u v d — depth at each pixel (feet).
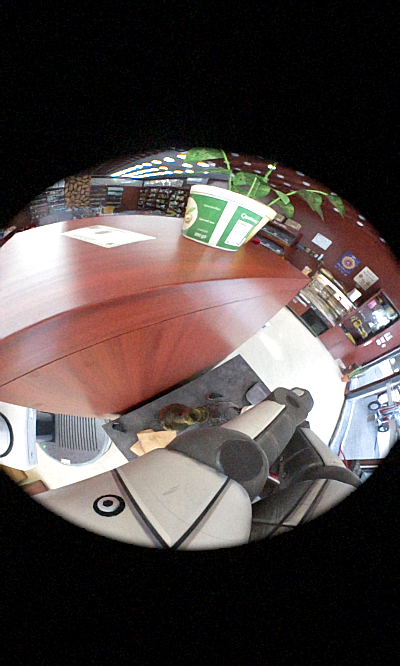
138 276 0.274
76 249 0.298
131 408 1.710
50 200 8.084
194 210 0.386
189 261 0.370
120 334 0.336
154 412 1.478
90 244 0.328
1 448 0.470
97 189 11.007
